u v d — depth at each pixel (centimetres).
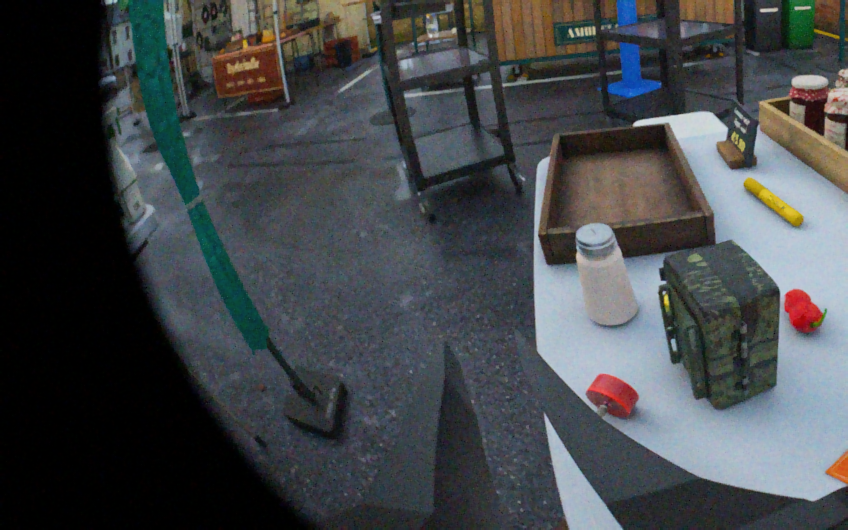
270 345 41.1
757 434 27.5
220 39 310.9
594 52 447.1
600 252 39.2
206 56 368.5
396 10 160.1
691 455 25.1
